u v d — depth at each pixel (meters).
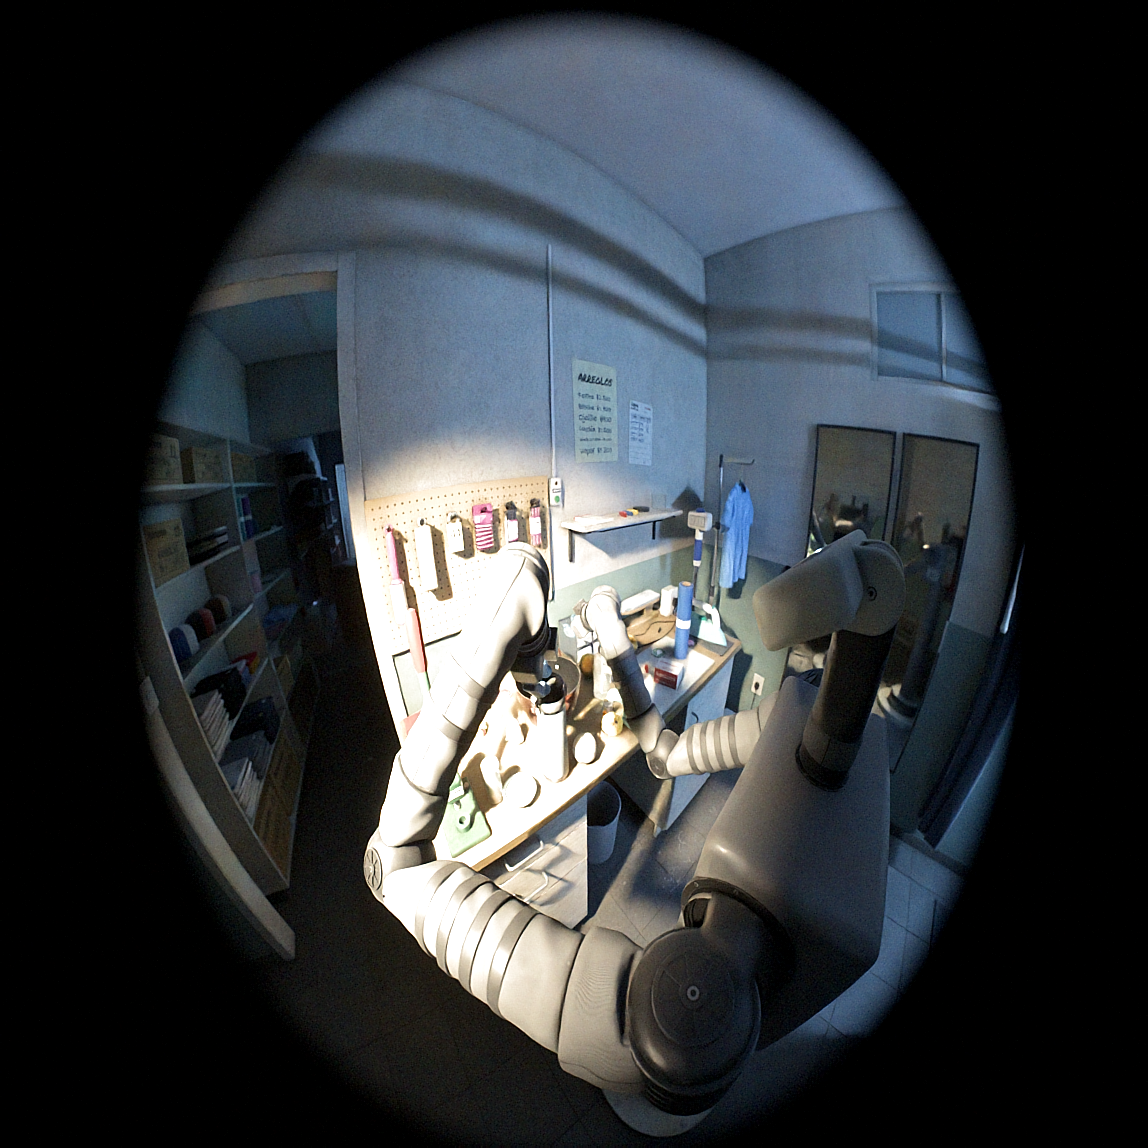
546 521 1.191
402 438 0.804
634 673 0.694
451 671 0.310
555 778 0.767
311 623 2.887
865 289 0.846
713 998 0.136
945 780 0.743
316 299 1.325
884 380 0.938
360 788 1.632
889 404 0.915
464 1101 0.506
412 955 0.913
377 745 1.983
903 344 0.816
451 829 0.627
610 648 0.704
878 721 0.281
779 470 1.491
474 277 0.804
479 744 0.897
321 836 1.276
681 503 1.800
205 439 0.864
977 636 0.692
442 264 0.729
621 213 1.073
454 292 0.781
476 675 0.311
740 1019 0.120
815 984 0.135
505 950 0.195
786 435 1.410
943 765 0.800
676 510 1.516
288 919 0.834
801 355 1.223
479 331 0.869
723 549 1.511
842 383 1.085
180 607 0.793
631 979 0.171
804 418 1.302
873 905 0.128
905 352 0.820
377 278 0.625
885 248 0.693
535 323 0.983
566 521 1.247
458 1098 0.510
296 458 2.775
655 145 0.787
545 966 0.185
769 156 0.687
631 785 1.571
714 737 0.558
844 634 0.214
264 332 1.326
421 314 0.739
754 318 1.377
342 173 0.445
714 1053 0.107
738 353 1.521
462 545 0.949
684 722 1.182
